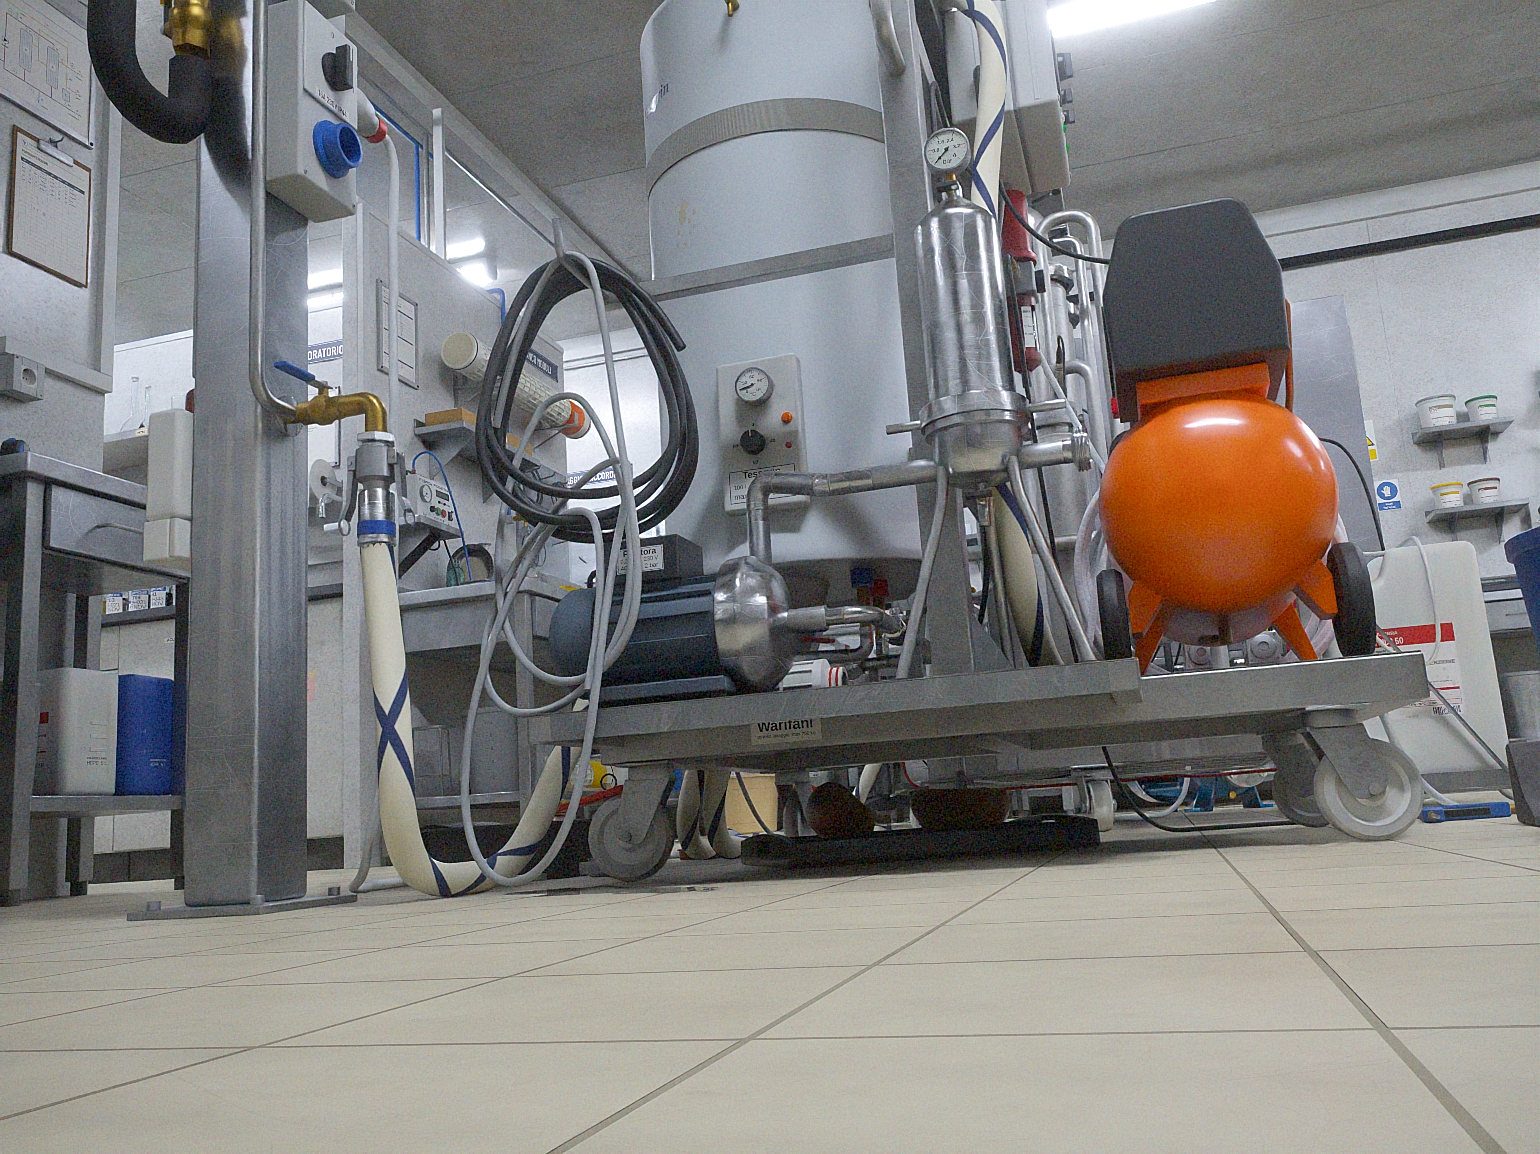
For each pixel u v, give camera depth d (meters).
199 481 1.565
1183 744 2.483
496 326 5.217
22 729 2.396
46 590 2.915
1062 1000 0.430
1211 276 1.502
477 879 1.567
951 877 1.229
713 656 1.492
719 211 1.899
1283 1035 0.345
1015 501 1.536
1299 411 3.688
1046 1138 0.256
